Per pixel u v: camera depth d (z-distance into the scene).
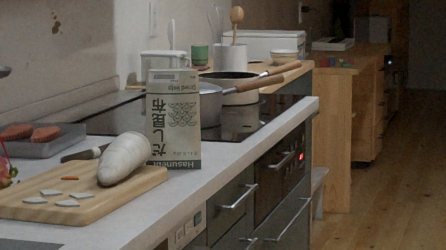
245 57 3.090
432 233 4.454
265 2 4.930
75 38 2.769
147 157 1.843
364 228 4.551
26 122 2.303
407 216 4.748
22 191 1.671
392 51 7.993
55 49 2.648
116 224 1.556
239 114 2.570
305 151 2.877
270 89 3.171
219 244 2.035
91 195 1.628
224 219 2.063
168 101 1.902
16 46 2.431
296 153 2.753
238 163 2.056
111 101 2.764
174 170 1.940
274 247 2.538
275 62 3.809
